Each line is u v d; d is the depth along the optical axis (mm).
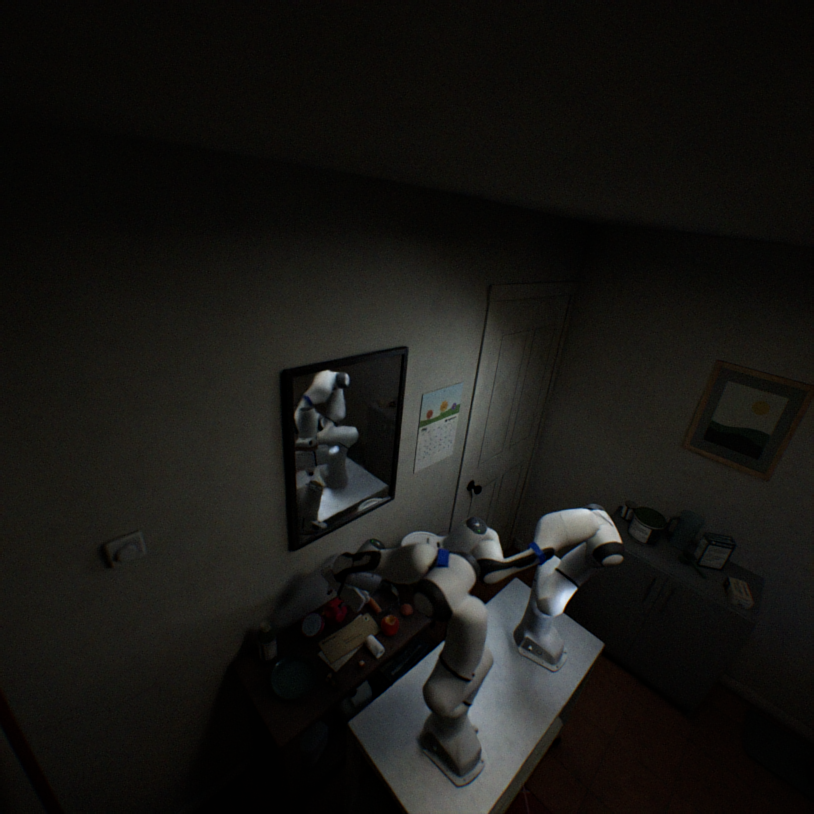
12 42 299
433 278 1483
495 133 480
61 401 801
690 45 215
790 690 2019
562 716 1831
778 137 345
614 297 2263
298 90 383
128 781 1268
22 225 668
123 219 771
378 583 1325
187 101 452
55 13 247
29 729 973
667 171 564
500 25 222
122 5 233
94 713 1094
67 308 756
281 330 1117
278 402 1193
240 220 933
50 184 675
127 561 1002
